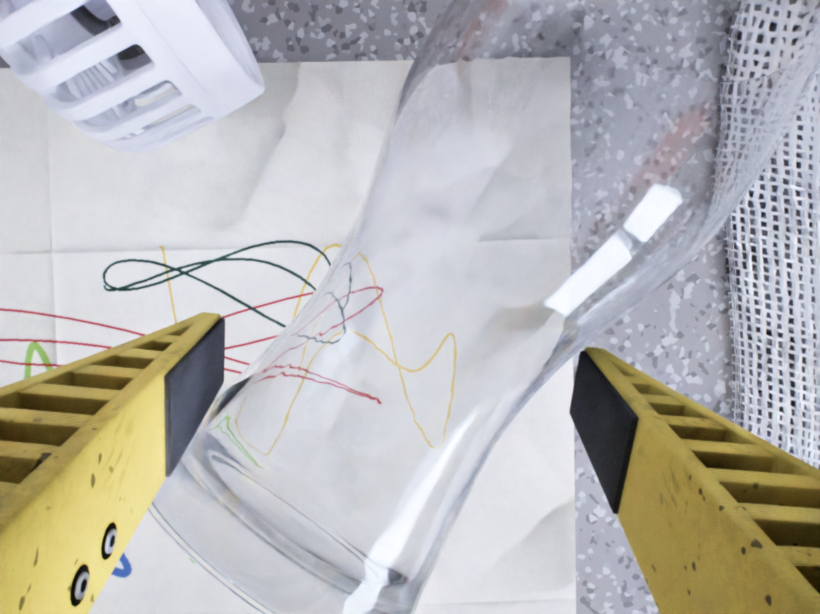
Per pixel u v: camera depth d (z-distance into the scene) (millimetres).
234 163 220
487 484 226
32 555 69
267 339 222
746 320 224
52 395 94
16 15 130
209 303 221
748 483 88
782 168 221
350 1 220
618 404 116
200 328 129
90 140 218
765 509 82
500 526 226
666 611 92
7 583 65
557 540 227
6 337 220
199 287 221
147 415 100
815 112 220
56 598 75
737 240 225
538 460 226
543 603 227
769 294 227
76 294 220
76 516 79
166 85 212
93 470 83
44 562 72
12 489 71
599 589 229
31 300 220
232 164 220
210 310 221
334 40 220
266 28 219
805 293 222
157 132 169
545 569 227
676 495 93
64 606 78
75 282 220
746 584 74
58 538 75
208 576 224
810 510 83
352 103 220
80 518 80
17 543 66
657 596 96
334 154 221
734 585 76
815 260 226
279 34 220
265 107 219
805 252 223
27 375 220
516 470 226
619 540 228
